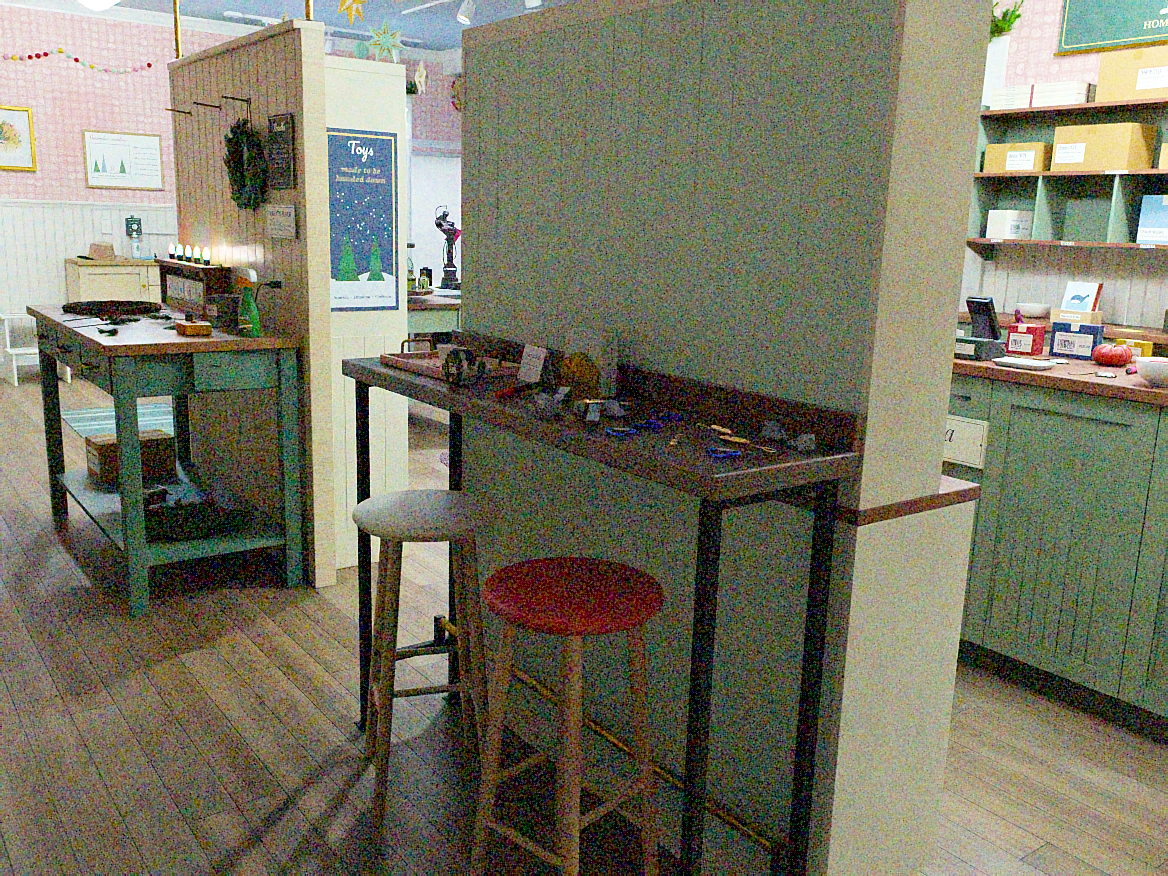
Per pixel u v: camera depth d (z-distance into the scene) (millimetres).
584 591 1807
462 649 2469
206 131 4053
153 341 3195
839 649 1718
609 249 2113
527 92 2294
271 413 3781
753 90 1751
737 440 1646
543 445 2385
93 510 3806
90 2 6145
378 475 3809
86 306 3875
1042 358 3137
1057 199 4705
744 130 1777
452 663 2761
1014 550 2932
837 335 1658
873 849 1867
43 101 7451
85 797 2293
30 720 2625
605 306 2143
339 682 2881
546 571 1900
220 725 2625
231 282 3996
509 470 2519
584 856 2133
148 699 2752
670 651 2082
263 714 2688
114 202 7833
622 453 1610
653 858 1934
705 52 1834
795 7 1661
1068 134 4504
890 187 1551
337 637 3183
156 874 2038
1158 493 2591
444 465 5392
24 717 2639
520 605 1724
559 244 2253
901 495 1716
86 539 4037
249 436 4010
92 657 2995
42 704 2709
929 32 1537
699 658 1544
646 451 1581
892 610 1763
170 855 2098
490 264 2494
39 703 2714
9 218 7458
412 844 2156
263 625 3258
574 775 1737
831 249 1650
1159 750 2653
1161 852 2218
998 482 2944
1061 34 4693
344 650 3091
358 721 2657
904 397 1670
